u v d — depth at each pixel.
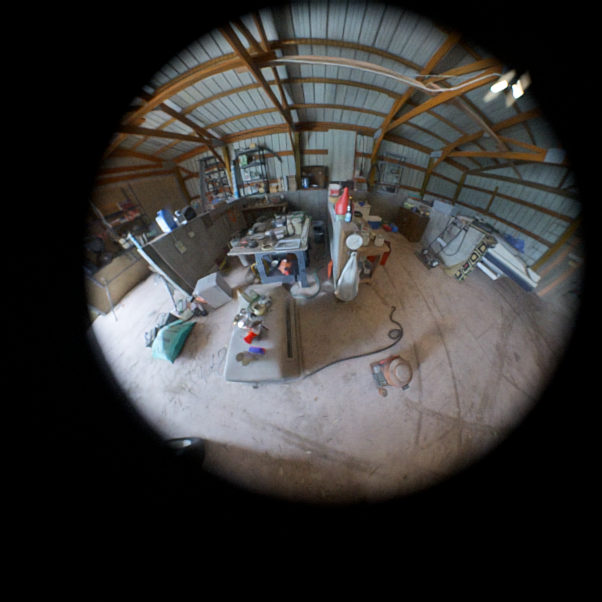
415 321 1.251
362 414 0.534
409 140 2.418
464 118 1.050
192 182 2.325
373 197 3.374
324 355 0.981
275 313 0.785
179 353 0.591
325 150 2.663
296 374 0.607
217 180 2.581
